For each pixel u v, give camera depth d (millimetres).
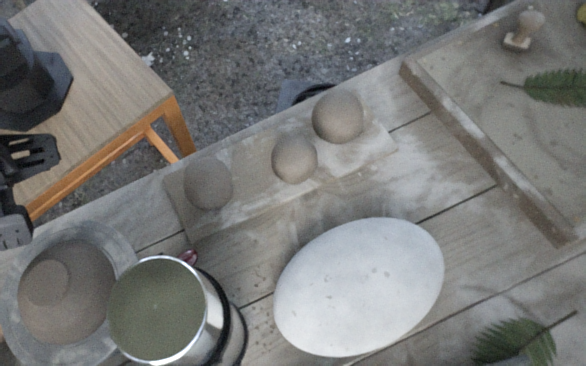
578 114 611
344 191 671
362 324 547
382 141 680
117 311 362
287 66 1834
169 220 706
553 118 616
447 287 587
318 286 573
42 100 914
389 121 705
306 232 655
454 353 554
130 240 705
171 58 1975
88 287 521
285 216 672
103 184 1763
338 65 1787
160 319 352
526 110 628
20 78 859
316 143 701
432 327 570
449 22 1772
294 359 586
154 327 350
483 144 622
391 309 548
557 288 562
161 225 705
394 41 1784
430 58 694
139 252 693
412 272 561
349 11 1893
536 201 576
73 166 851
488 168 631
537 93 634
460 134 655
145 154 1785
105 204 741
